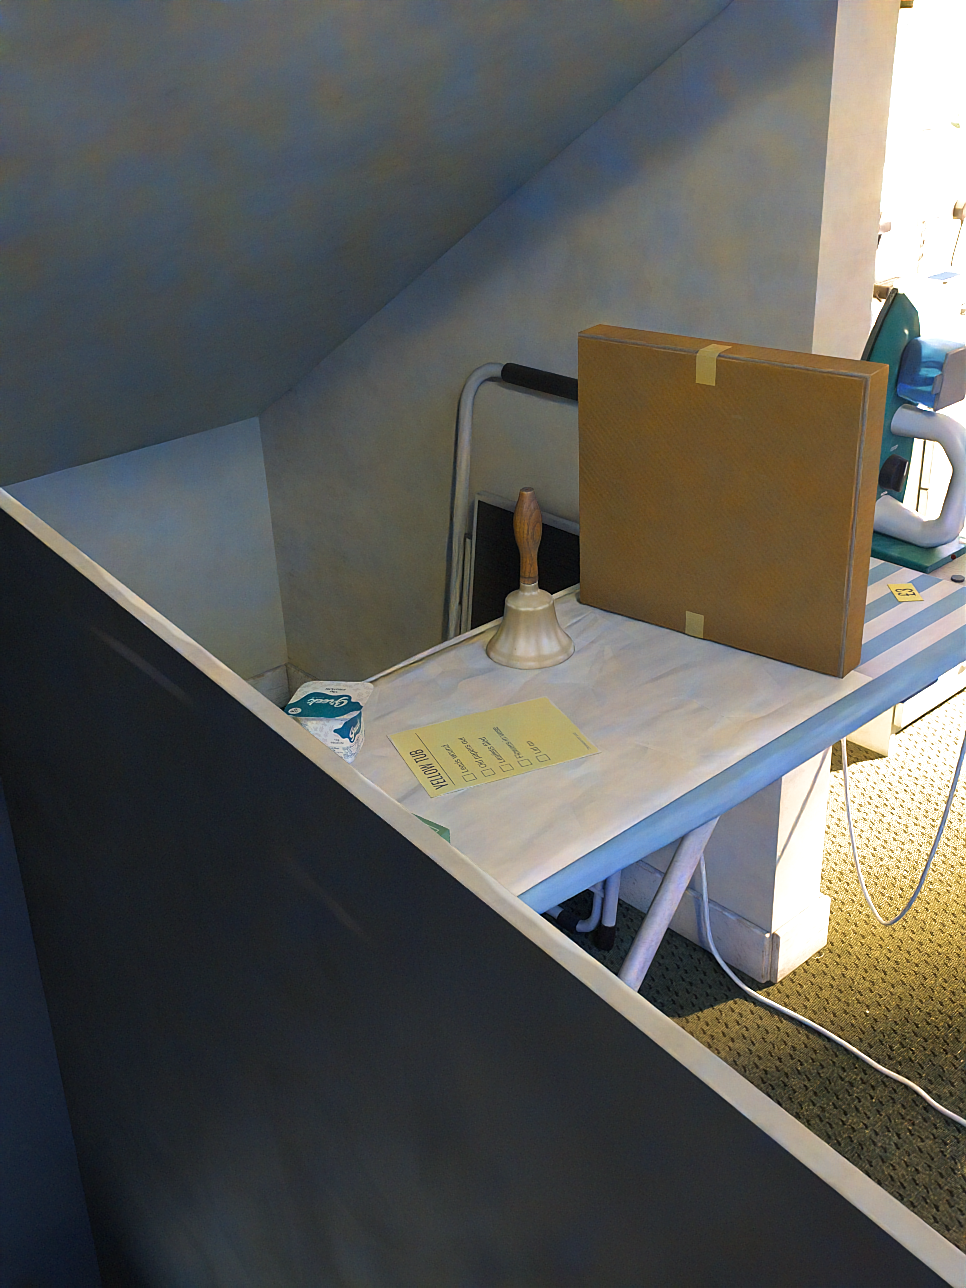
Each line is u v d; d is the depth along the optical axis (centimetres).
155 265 159.7
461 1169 17.6
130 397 212.2
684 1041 13.2
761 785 106.1
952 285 264.5
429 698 117.8
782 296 163.5
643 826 99.4
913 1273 11.4
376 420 235.6
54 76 108.6
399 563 245.2
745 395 112.3
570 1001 14.2
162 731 20.7
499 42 138.7
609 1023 13.8
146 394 214.4
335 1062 19.7
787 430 111.0
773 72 154.3
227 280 176.1
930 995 203.3
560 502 206.4
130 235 147.5
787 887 202.2
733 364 111.9
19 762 27.4
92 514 247.7
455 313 210.1
